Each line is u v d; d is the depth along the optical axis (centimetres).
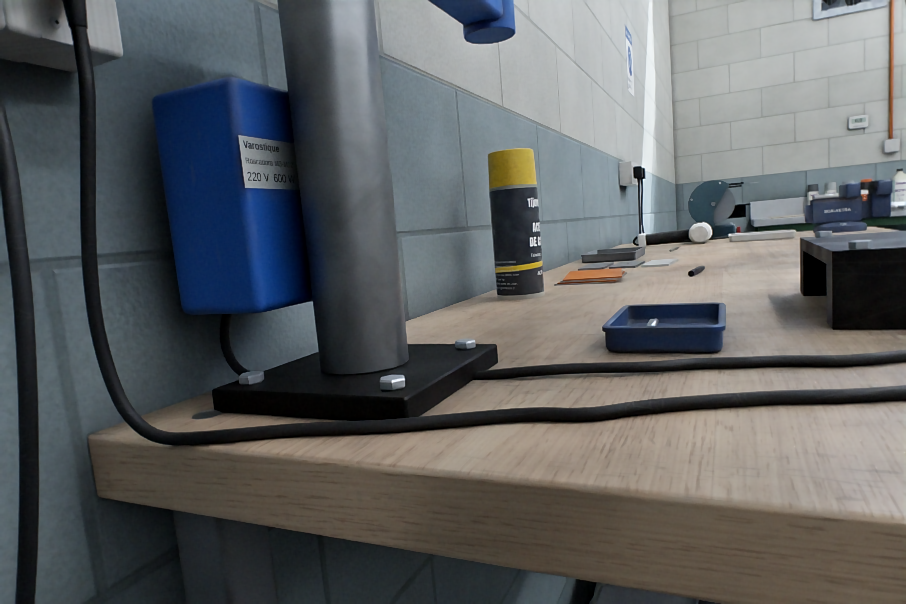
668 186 393.9
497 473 24.2
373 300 37.1
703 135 434.6
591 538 22.6
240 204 35.1
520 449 26.6
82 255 30.1
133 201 38.1
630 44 246.0
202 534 35.6
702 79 429.3
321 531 28.3
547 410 29.8
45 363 33.0
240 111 34.6
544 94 126.4
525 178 78.5
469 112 88.9
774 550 19.9
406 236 70.5
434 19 78.8
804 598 19.7
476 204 90.5
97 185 36.0
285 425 31.0
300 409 34.2
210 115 35.0
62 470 33.7
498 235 80.3
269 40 50.0
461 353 41.1
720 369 36.8
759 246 140.5
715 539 20.7
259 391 35.5
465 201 86.7
